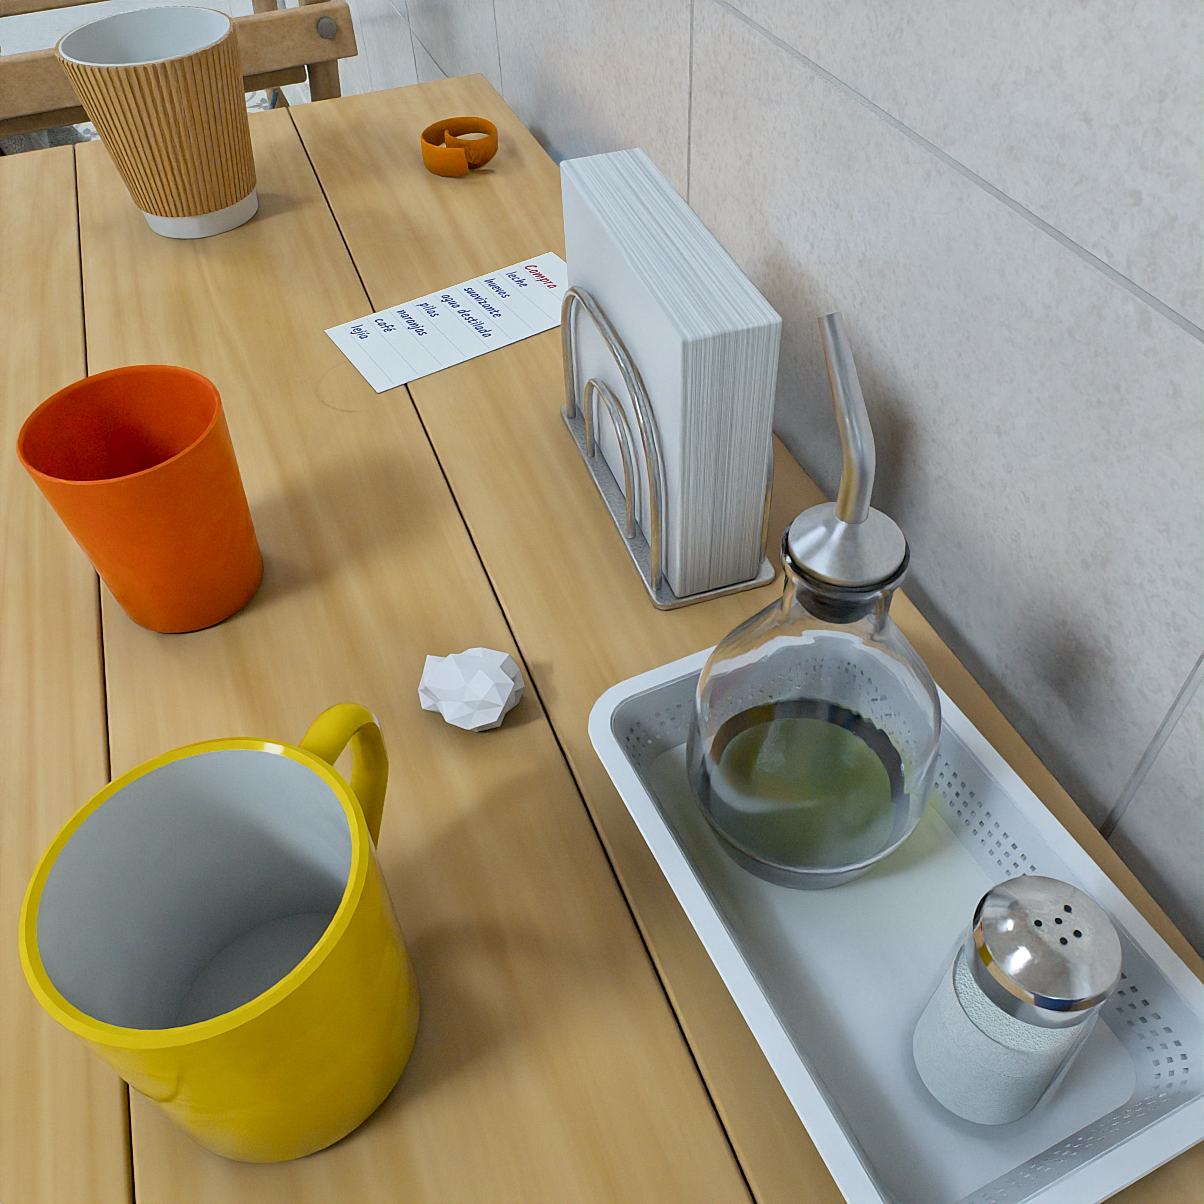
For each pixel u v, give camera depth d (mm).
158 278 642
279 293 625
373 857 262
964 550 440
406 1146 297
